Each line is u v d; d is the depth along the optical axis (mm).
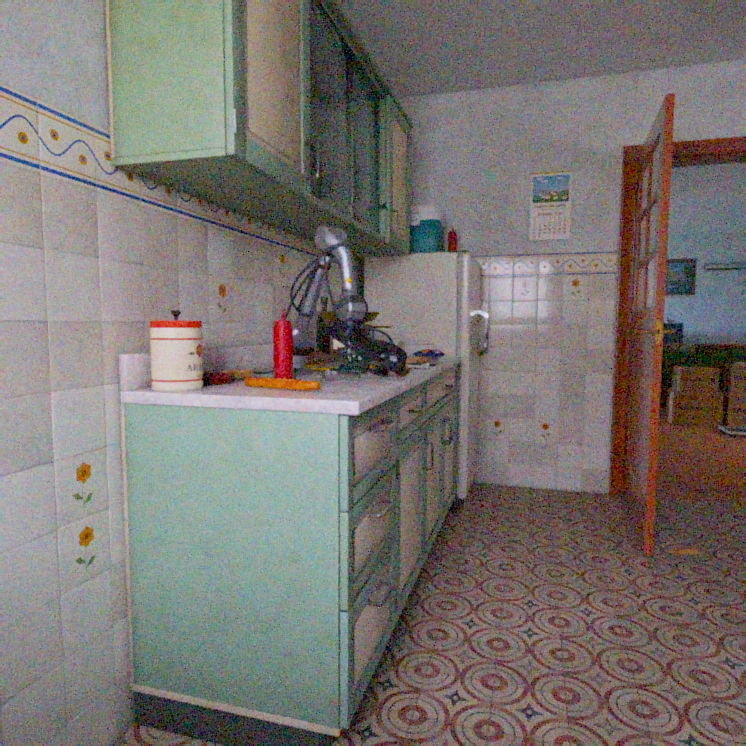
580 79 3272
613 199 3276
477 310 3346
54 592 1184
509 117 3400
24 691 1120
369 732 1410
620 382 3334
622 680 1621
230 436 1274
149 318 1452
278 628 1280
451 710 1492
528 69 3167
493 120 3427
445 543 2633
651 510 2464
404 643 1805
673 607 2043
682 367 5858
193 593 1338
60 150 1167
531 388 3492
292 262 2297
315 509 1229
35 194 1113
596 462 3420
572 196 3337
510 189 3433
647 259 2723
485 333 3449
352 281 1514
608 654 1749
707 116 3107
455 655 1740
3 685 1074
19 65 1074
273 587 1275
